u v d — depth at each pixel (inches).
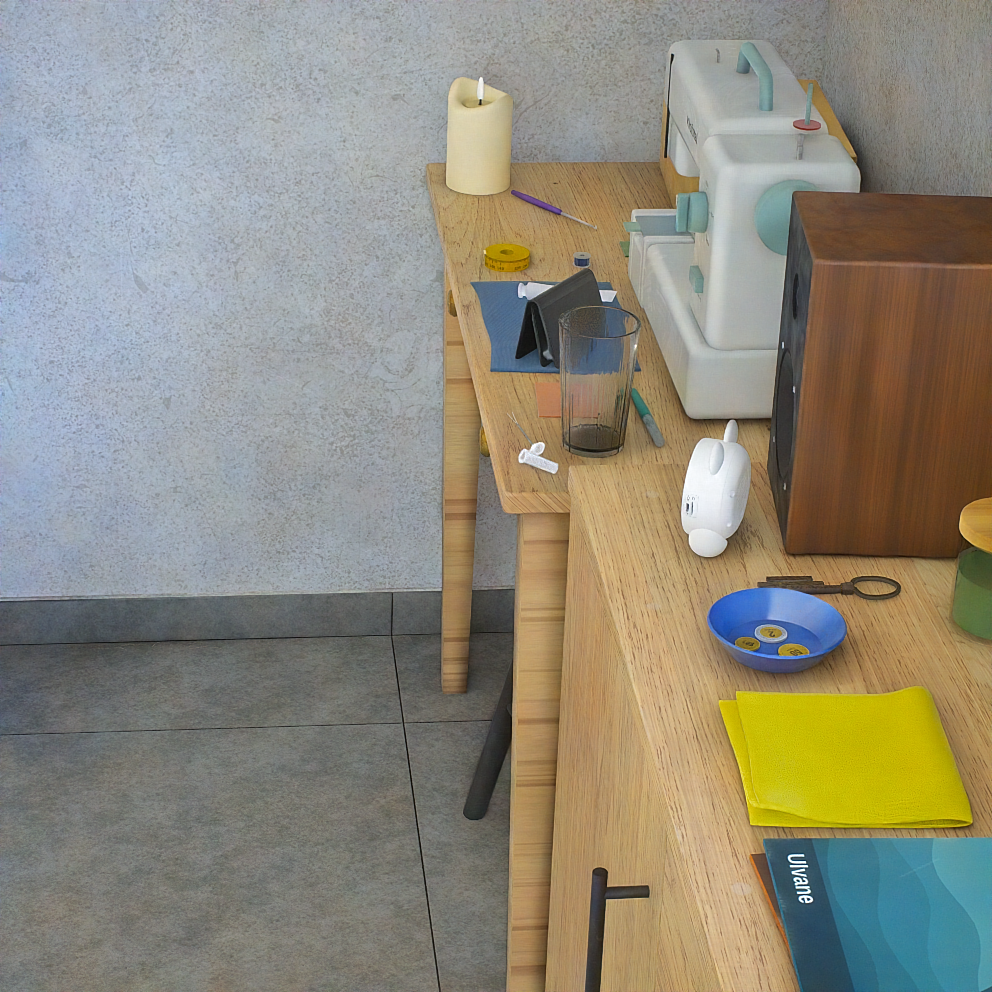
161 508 134.59
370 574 137.86
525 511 92.20
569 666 90.20
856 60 120.43
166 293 128.92
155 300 129.04
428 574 138.25
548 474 93.32
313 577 137.55
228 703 132.67
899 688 76.13
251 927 115.65
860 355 79.93
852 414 80.88
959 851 68.01
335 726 131.05
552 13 124.31
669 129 106.00
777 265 94.57
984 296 79.01
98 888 117.89
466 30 124.23
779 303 95.31
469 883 119.26
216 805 124.27
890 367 80.12
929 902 65.91
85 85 123.41
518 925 102.40
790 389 85.56
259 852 120.89
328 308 130.29
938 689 76.16
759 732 72.50
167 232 127.40
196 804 124.29
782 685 76.05
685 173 104.82
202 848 121.02
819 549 83.16
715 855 68.09
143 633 137.60
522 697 97.12
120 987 111.48
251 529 135.77
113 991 111.22
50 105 123.68
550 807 99.75
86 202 126.19
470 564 130.59
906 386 80.43
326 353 131.45
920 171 109.89
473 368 101.82
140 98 124.01
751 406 97.21
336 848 121.40
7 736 129.13
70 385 130.71
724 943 64.65
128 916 116.07
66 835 121.58
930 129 108.23
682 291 100.81
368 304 130.43
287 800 124.87
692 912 66.82
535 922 102.42
